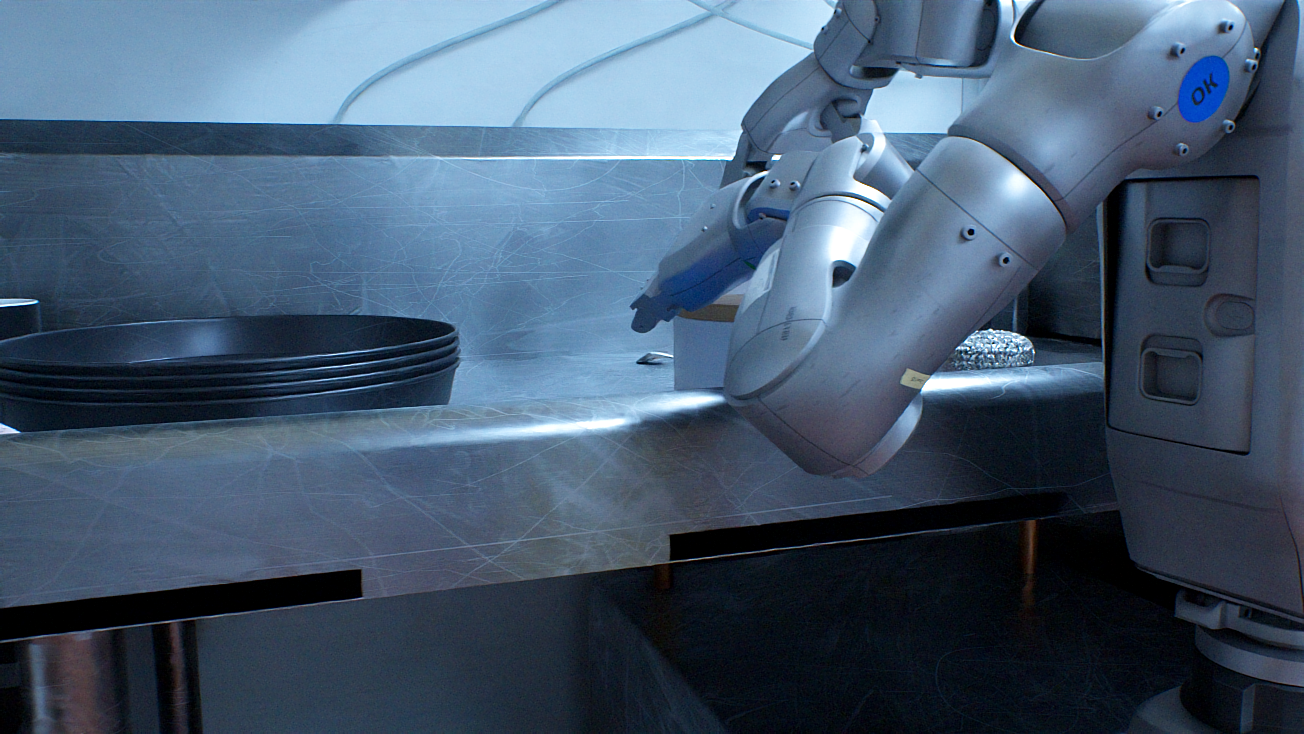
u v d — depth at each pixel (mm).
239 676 1283
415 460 531
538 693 1408
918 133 1442
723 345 801
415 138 1221
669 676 1029
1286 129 461
